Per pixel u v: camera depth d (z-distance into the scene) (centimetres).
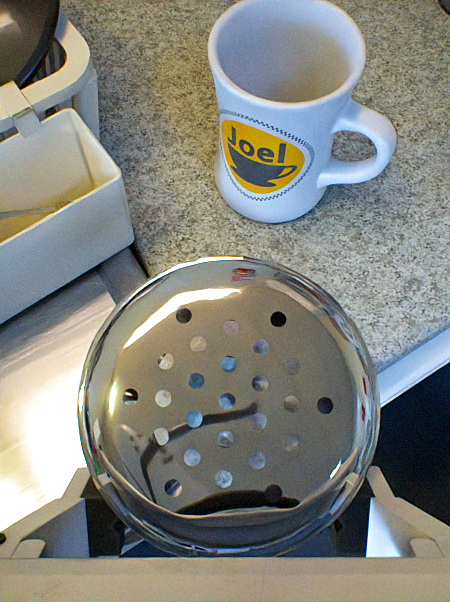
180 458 11.8
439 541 11.2
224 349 12.2
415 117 41.7
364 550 13.4
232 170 34.3
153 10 45.9
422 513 12.3
